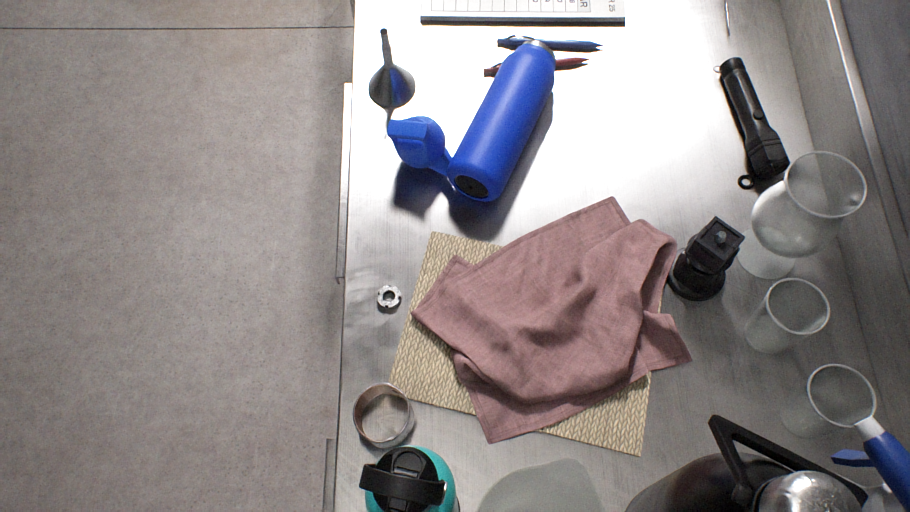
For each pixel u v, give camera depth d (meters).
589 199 0.930
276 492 1.660
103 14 2.220
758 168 0.915
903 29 0.799
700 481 0.552
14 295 1.862
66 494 1.668
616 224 0.913
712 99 0.988
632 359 0.831
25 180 1.994
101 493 1.667
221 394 1.752
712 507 0.527
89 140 2.044
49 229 1.935
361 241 0.910
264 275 1.875
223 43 2.175
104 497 1.664
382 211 0.927
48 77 2.129
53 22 2.208
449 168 0.892
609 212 0.920
